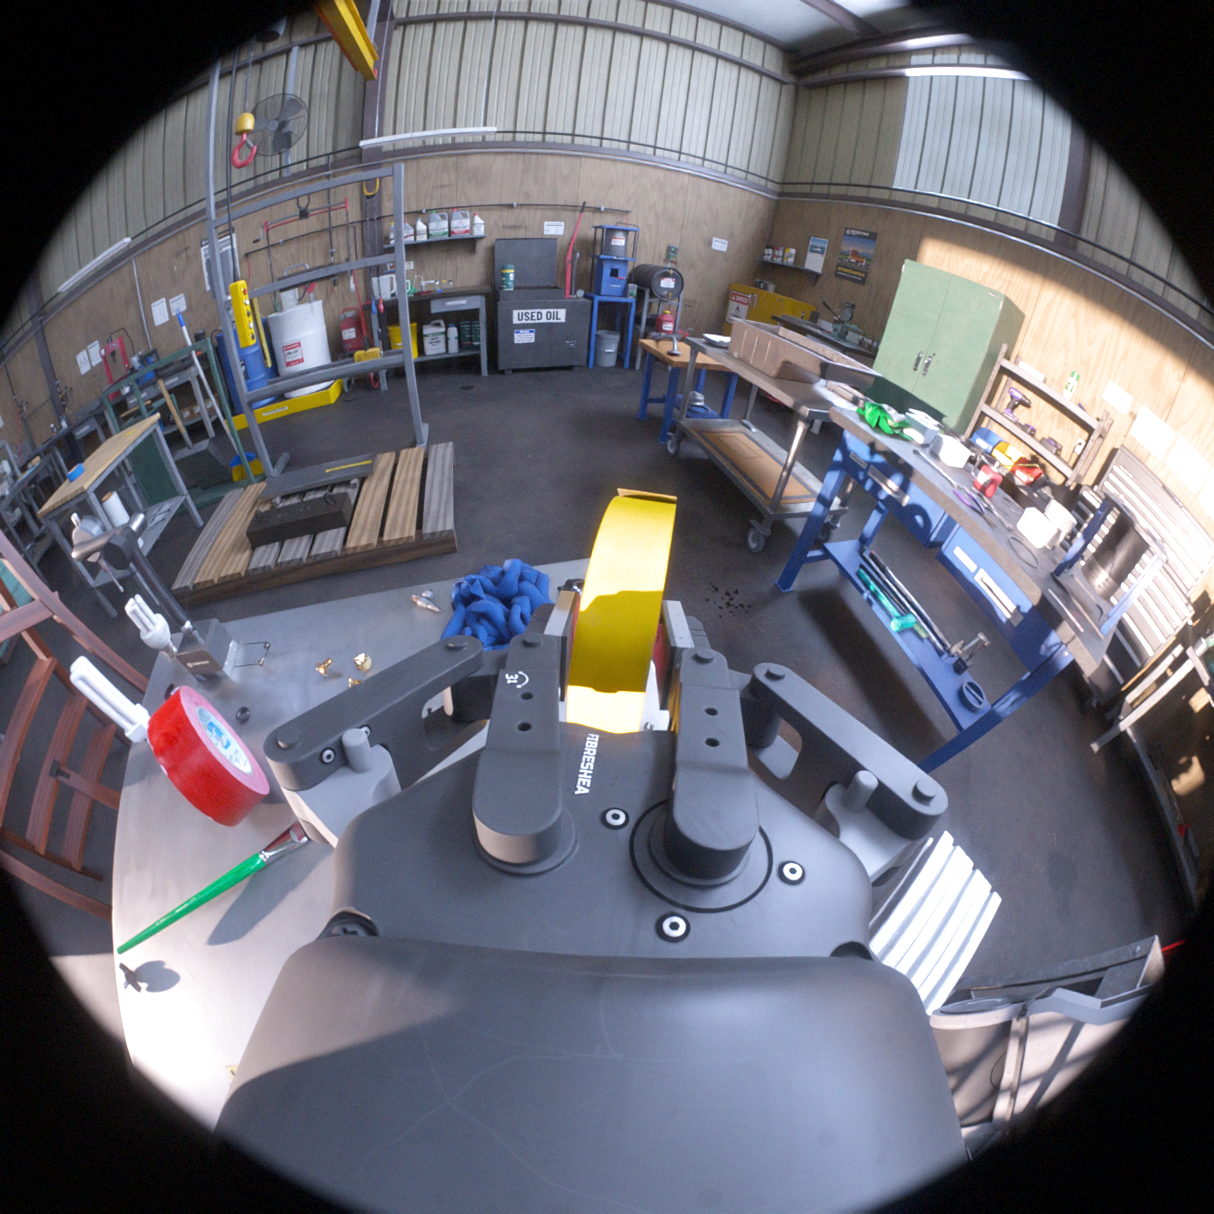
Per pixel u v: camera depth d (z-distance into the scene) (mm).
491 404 3056
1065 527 769
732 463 2059
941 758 1037
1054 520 794
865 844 57
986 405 1865
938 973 179
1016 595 751
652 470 2456
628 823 56
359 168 1934
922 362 2166
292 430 2735
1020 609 742
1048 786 1094
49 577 1251
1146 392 775
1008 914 747
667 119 2386
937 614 1829
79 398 1655
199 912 178
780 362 1526
